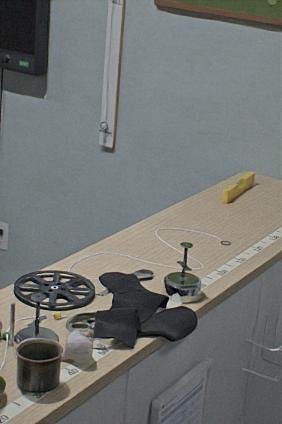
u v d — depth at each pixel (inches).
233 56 113.67
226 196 103.64
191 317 76.50
